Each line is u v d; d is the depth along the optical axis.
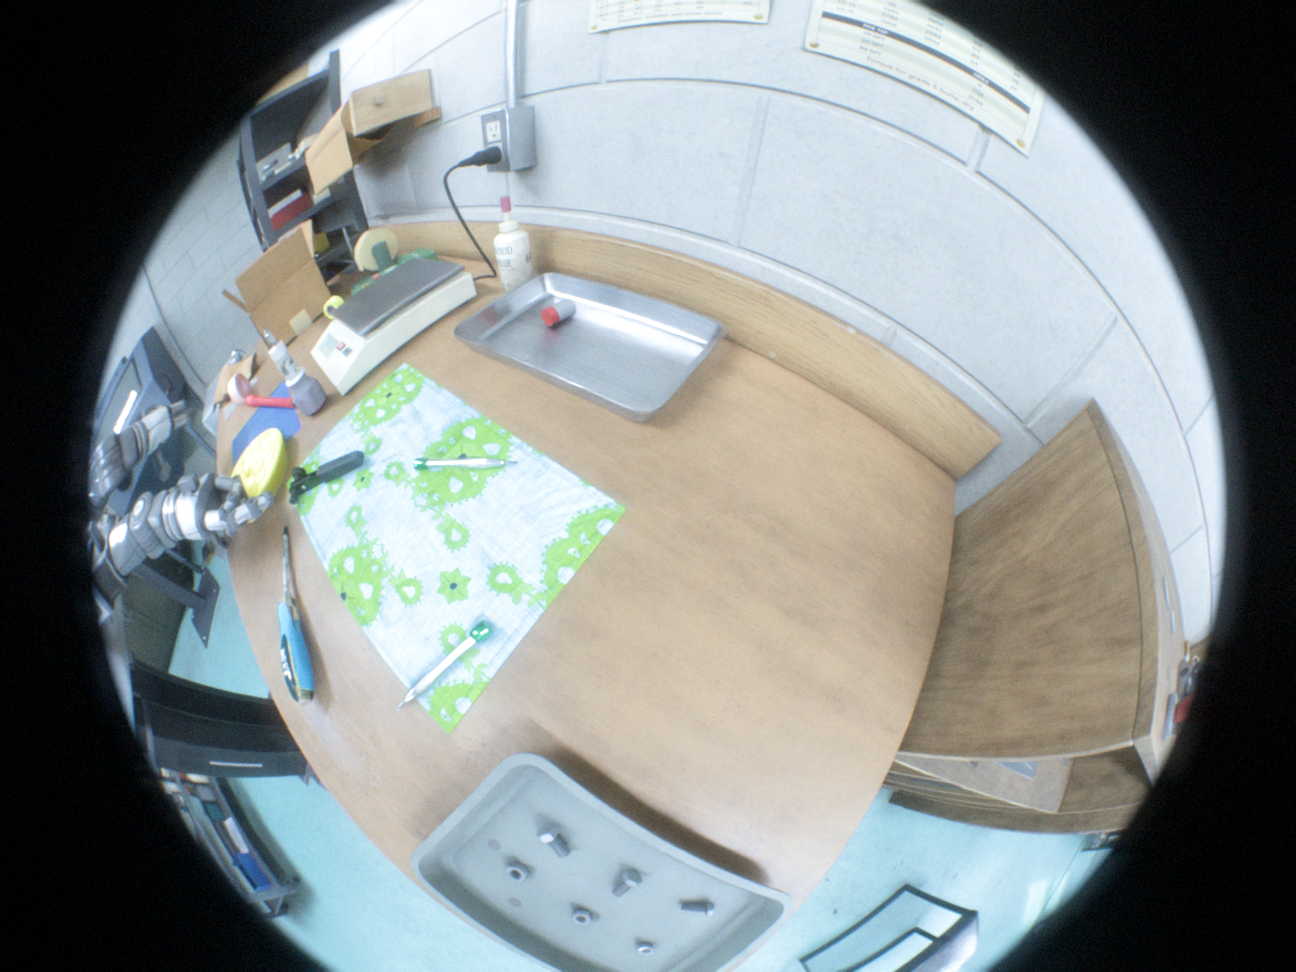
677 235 0.347
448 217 0.478
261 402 0.317
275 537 0.237
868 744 0.203
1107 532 0.107
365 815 0.135
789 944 0.472
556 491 0.290
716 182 0.264
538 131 0.269
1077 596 0.126
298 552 0.235
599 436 0.322
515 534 0.269
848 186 0.198
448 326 0.408
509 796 0.172
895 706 0.217
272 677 0.168
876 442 0.351
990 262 0.160
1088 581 0.118
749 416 0.348
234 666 0.692
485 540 0.264
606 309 0.425
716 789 0.189
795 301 0.321
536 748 0.195
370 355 0.336
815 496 0.308
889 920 0.444
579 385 0.305
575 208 0.371
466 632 0.228
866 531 0.294
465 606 0.237
